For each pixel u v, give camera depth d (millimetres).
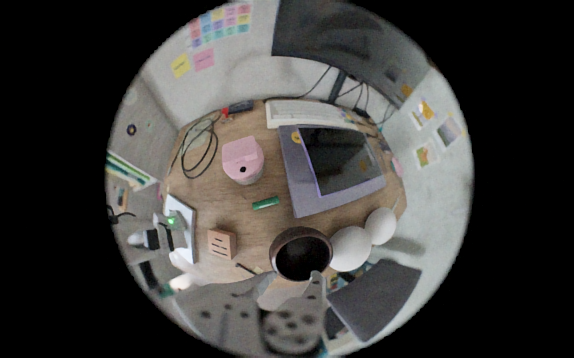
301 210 184
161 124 113
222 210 182
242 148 155
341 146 236
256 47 98
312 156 213
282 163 233
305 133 233
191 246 118
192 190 181
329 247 107
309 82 276
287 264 134
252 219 186
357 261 100
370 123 372
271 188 212
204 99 210
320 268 106
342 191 206
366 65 73
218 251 121
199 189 186
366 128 352
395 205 228
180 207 142
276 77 241
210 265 124
